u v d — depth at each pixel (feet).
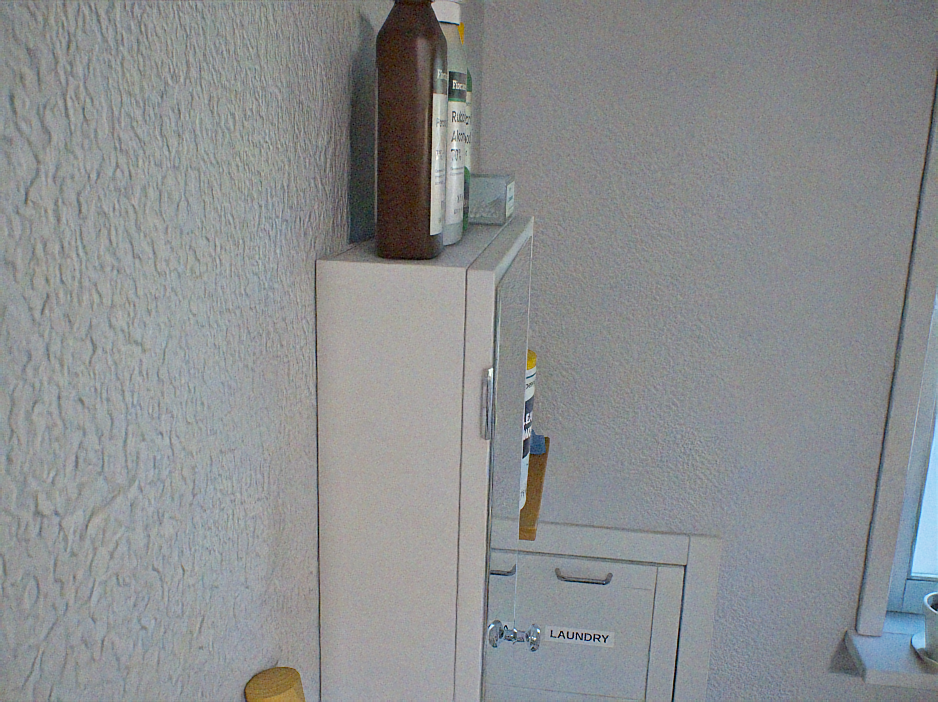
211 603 1.551
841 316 4.694
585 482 5.100
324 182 2.047
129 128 1.180
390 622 2.197
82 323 1.099
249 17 1.555
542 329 4.922
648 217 4.705
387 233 2.019
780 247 4.652
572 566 5.166
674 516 5.078
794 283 4.686
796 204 4.591
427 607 2.173
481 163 4.753
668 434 4.969
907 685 4.714
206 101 1.406
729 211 4.643
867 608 4.997
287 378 1.876
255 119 1.611
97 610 1.176
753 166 4.575
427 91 1.945
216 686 1.597
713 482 5.000
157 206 1.269
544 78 4.608
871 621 5.012
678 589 5.113
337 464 2.115
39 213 0.999
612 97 4.586
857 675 5.160
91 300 1.115
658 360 4.878
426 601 2.170
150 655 1.335
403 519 2.126
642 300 4.812
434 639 2.192
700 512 5.052
